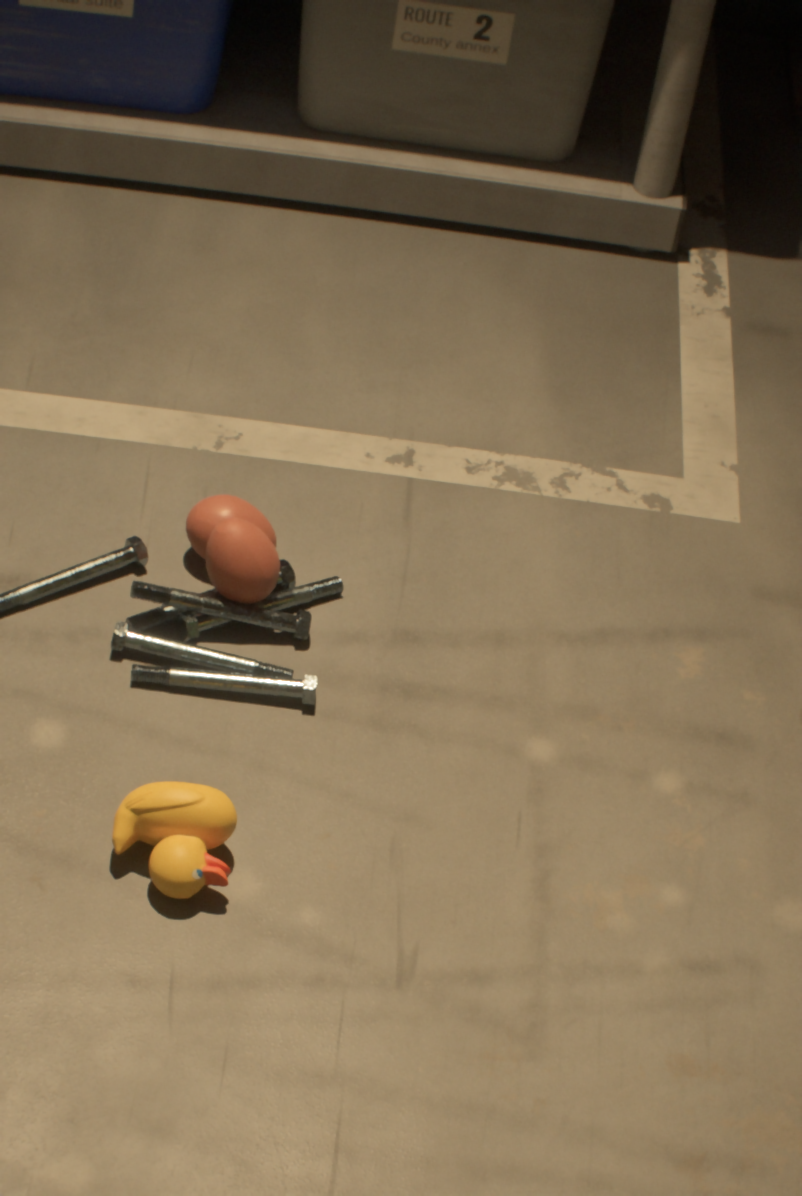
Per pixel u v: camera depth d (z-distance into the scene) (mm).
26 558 2350
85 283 2614
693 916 2163
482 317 2644
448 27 2596
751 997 2114
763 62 3025
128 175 2709
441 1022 2065
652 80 2845
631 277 2716
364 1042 2045
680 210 2692
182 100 2687
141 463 2448
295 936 2105
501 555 2418
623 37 2898
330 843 2172
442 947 2114
